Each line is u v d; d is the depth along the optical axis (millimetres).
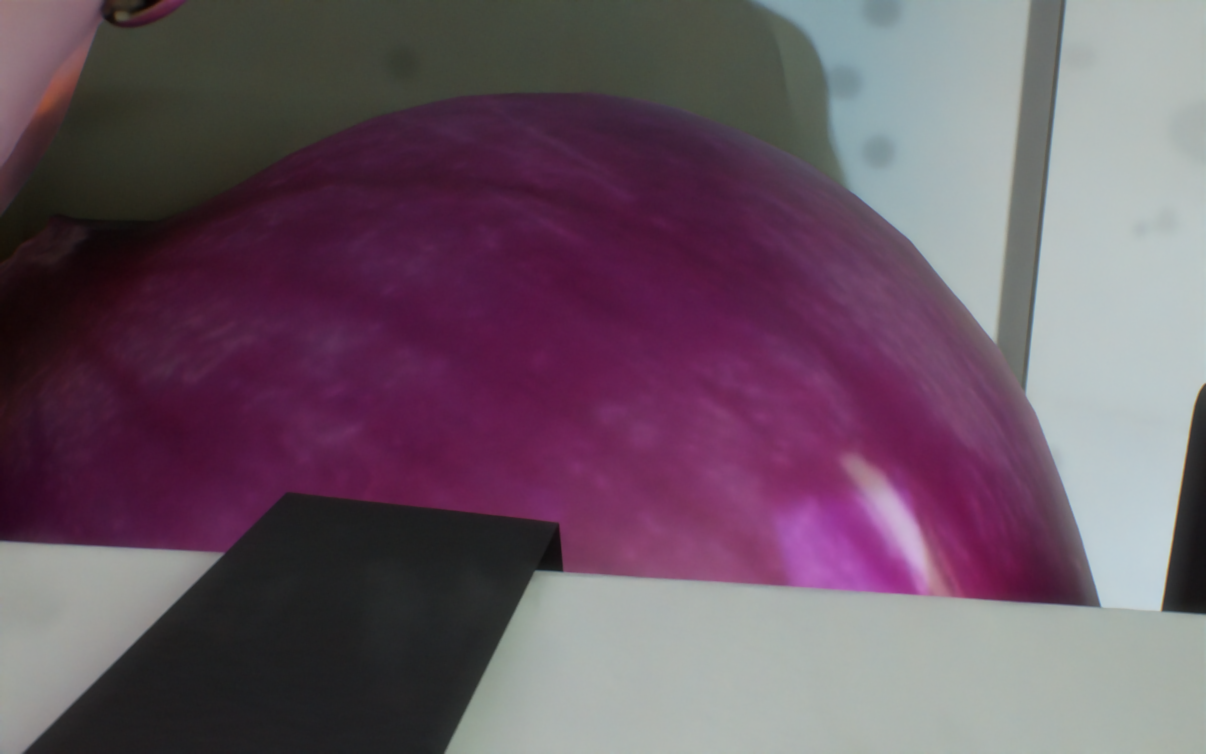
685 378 104
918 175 157
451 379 102
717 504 102
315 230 112
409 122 121
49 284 125
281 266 110
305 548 51
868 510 106
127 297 117
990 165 157
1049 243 159
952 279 158
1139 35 157
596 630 50
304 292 108
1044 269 159
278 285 109
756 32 154
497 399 102
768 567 102
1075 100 157
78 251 127
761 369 106
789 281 110
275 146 152
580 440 101
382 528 54
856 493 106
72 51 51
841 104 155
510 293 105
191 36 150
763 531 102
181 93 150
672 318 106
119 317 115
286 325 106
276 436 102
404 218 110
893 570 106
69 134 150
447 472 100
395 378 102
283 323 107
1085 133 158
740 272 109
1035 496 118
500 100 122
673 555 100
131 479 105
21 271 127
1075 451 161
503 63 152
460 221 109
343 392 103
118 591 51
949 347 117
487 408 101
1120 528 163
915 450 110
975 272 159
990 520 112
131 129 150
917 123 156
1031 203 158
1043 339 160
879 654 50
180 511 103
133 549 53
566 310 105
